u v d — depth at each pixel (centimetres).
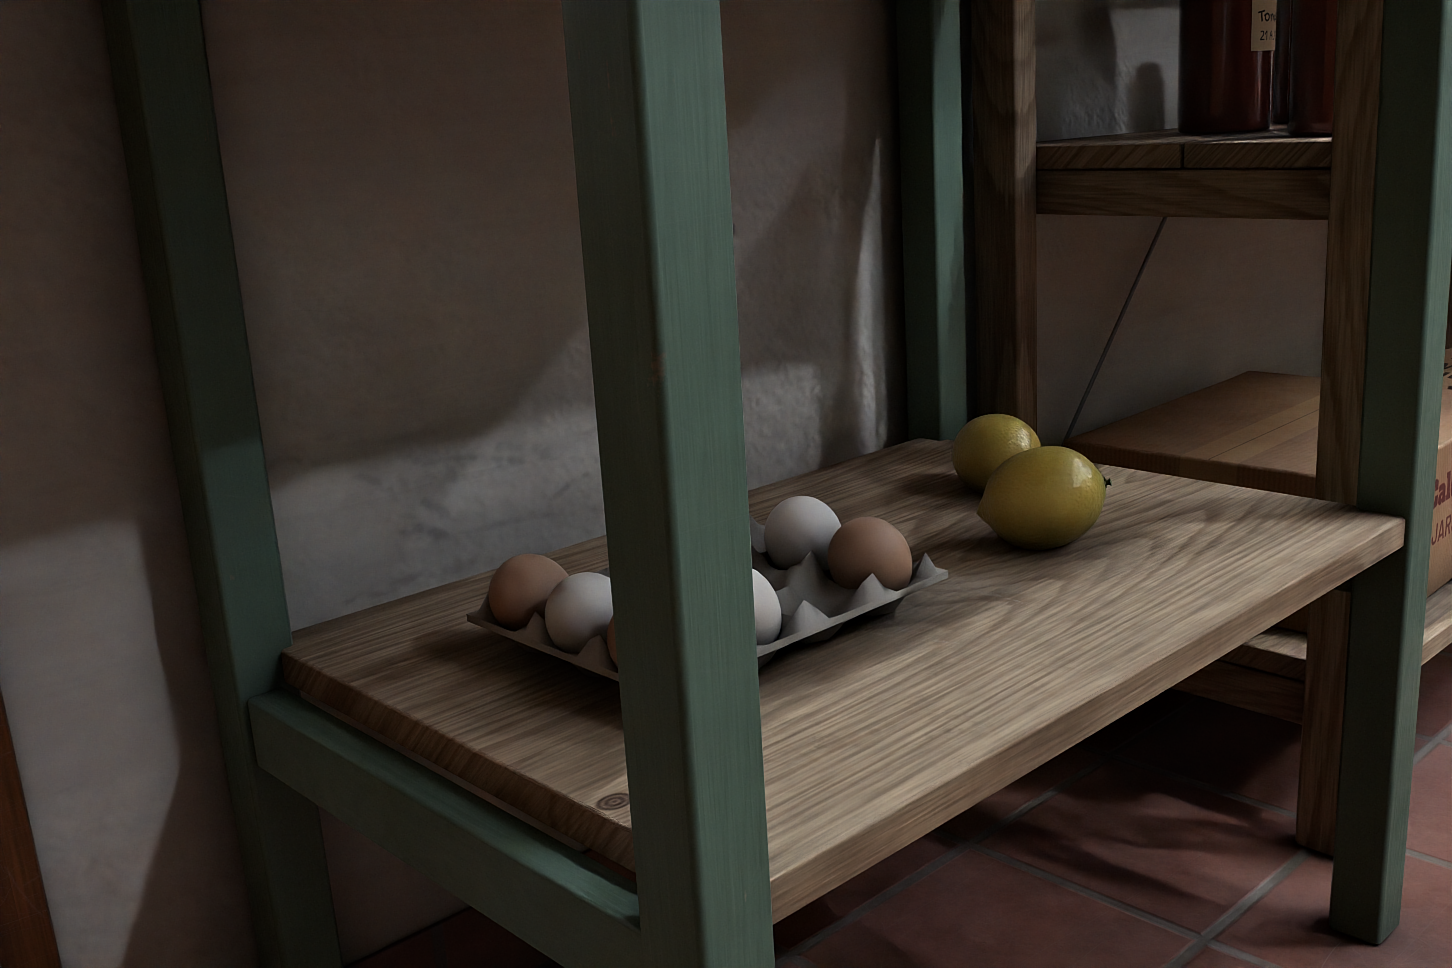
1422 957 91.9
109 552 72.6
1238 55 113.6
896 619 74.0
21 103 66.4
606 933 52.5
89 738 73.4
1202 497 92.0
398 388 82.8
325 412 79.8
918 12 103.4
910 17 104.1
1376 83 89.7
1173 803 113.9
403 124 80.4
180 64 66.6
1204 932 96.3
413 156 81.1
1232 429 121.6
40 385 69.0
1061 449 82.4
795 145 101.9
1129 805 114.0
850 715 62.8
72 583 71.6
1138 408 139.9
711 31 41.6
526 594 69.4
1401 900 98.4
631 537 45.1
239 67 73.4
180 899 78.2
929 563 73.9
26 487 69.3
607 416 44.6
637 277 42.0
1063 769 120.8
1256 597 73.9
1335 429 96.8
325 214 78.0
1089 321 131.5
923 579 73.2
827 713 63.2
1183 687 114.0
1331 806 103.4
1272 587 75.2
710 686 45.8
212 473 70.8
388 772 64.5
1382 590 87.5
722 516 45.0
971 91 114.6
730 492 45.0
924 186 106.7
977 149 113.3
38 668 71.0
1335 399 96.4
